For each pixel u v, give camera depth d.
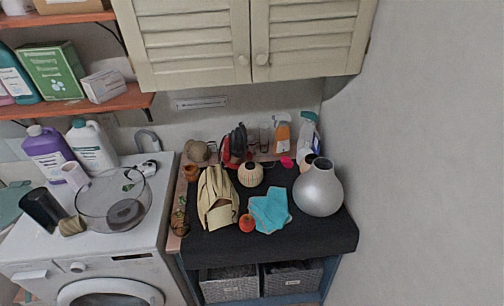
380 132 0.793
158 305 1.137
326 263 1.377
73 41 1.017
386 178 0.784
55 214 0.959
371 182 0.874
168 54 0.786
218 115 1.291
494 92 0.440
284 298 1.540
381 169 0.806
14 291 1.506
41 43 0.932
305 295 1.547
